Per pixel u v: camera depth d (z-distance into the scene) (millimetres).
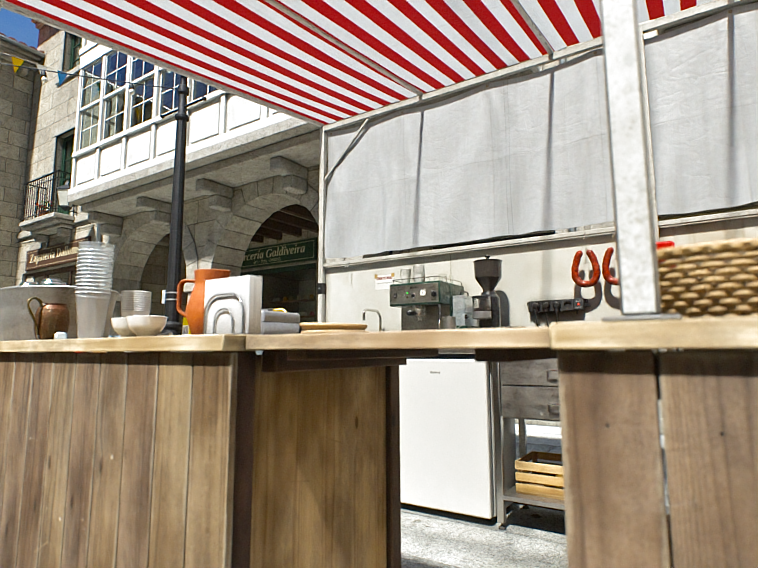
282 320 1584
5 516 1374
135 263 10533
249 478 962
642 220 563
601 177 2665
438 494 2523
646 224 561
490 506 2380
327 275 3641
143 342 1068
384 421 1400
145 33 2360
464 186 3082
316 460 1151
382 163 3475
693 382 538
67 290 1614
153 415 1056
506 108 3012
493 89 3065
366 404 1333
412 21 2456
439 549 2124
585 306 2624
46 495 1264
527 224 2852
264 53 2606
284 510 1056
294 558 1069
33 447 1328
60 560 1196
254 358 996
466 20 2460
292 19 2319
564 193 2764
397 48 2695
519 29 2590
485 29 2559
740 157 2358
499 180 2987
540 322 2765
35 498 1293
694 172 2434
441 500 2511
